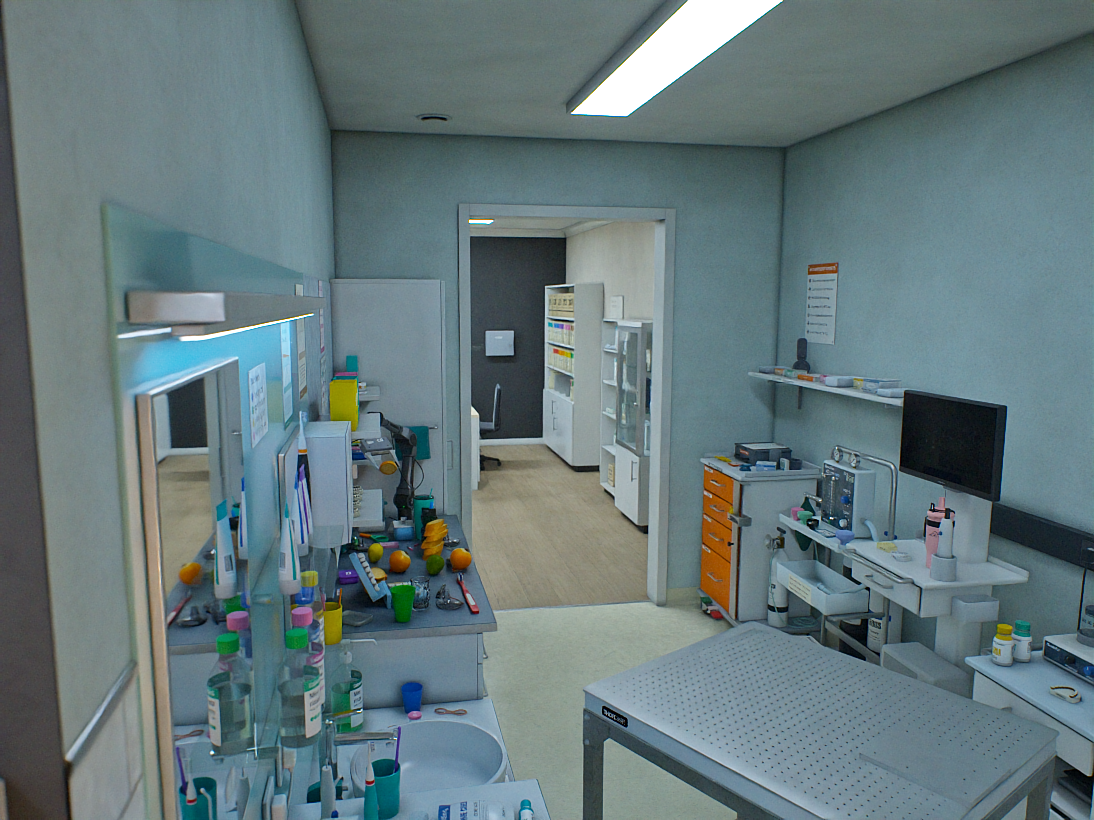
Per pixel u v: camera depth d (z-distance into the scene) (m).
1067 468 2.836
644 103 3.495
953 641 2.987
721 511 4.435
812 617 4.380
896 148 3.723
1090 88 2.709
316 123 3.225
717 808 2.977
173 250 0.885
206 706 0.931
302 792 2.063
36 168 0.545
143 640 0.741
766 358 4.884
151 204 0.823
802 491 4.292
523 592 5.178
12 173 0.514
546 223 9.394
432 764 2.269
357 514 2.609
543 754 3.329
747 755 1.883
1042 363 2.932
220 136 1.201
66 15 0.605
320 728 1.395
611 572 5.562
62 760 0.569
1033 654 2.544
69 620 0.583
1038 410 2.955
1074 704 2.229
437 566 3.124
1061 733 2.177
